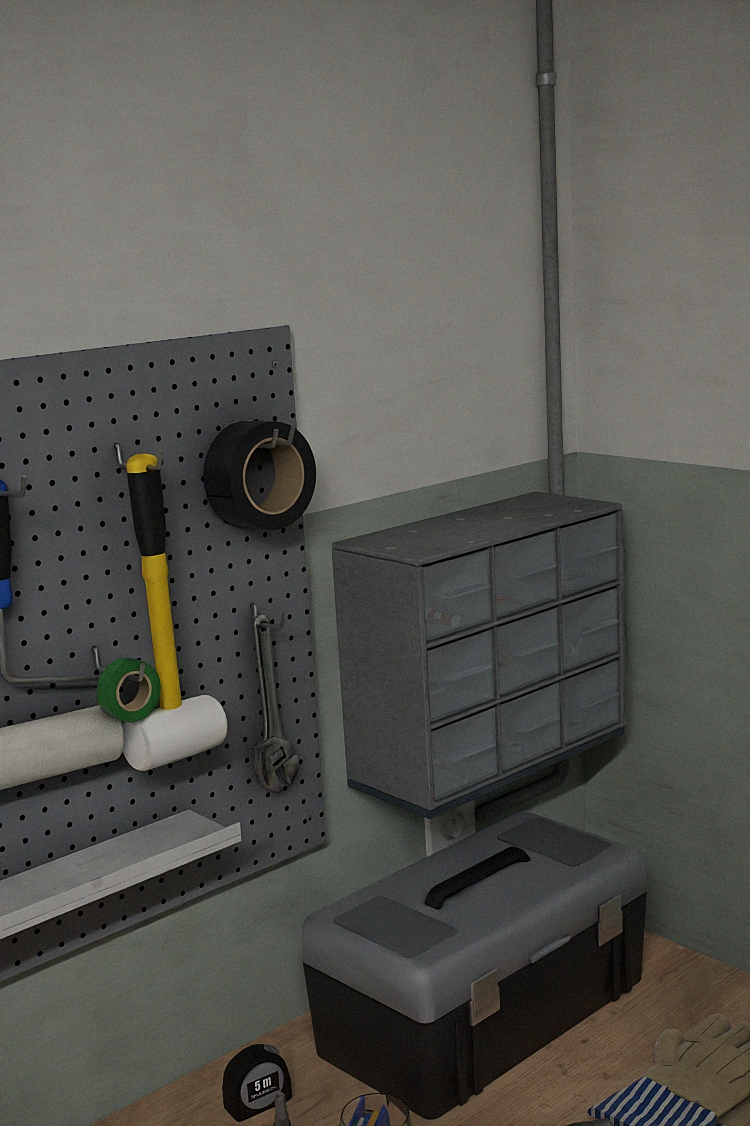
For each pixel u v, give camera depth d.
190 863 1.561
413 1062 1.501
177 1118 1.543
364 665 1.657
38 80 1.329
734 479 1.748
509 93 1.745
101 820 1.473
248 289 1.526
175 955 1.596
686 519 1.817
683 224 1.727
